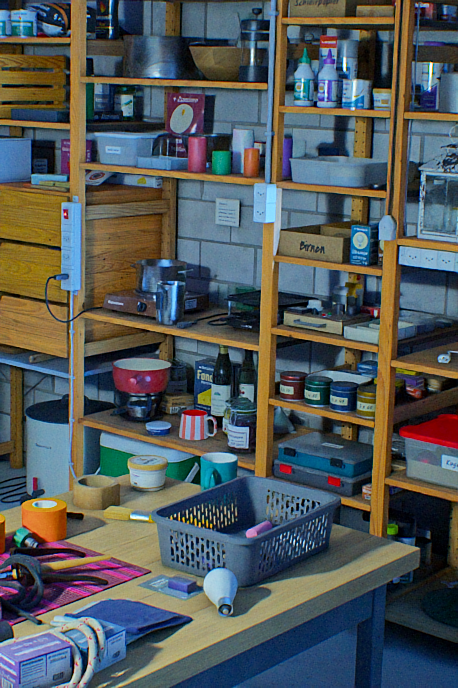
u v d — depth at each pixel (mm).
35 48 5436
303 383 4196
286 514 2847
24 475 5691
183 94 4820
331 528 2645
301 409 4143
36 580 2349
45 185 4832
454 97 3728
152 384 4716
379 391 3948
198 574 2480
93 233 4788
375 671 2685
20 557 2416
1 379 5846
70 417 4808
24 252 4846
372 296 4549
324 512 2581
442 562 4427
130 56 4523
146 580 2459
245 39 4122
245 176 4228
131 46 4514
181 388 5017
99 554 2575
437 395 4171
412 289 4443
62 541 2640
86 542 2646
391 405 3949
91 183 5047
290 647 2451
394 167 3814
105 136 4575
